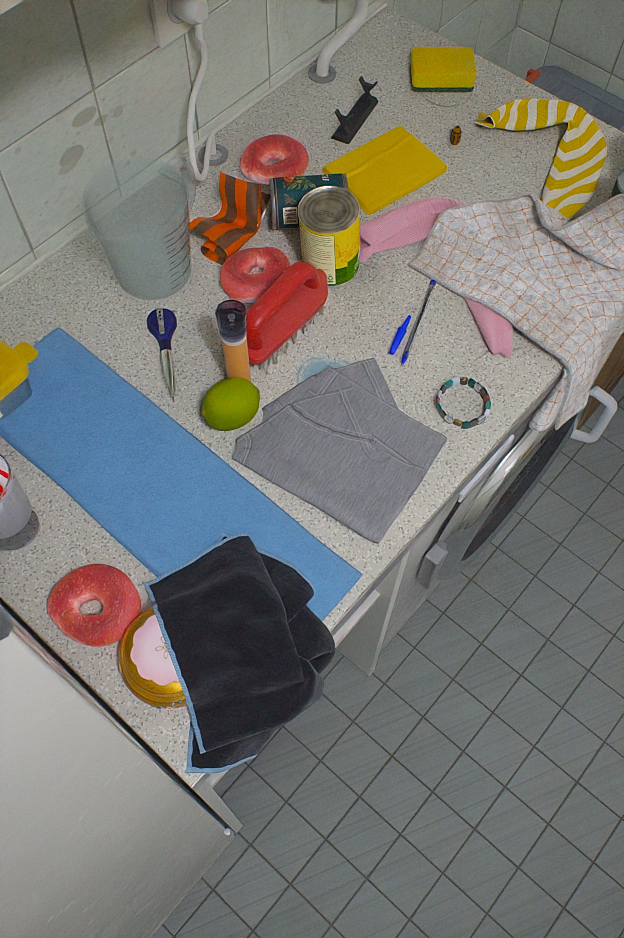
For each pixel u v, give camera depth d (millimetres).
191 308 1056
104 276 1080
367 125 1217
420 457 948
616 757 1661
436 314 1054
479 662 1750
